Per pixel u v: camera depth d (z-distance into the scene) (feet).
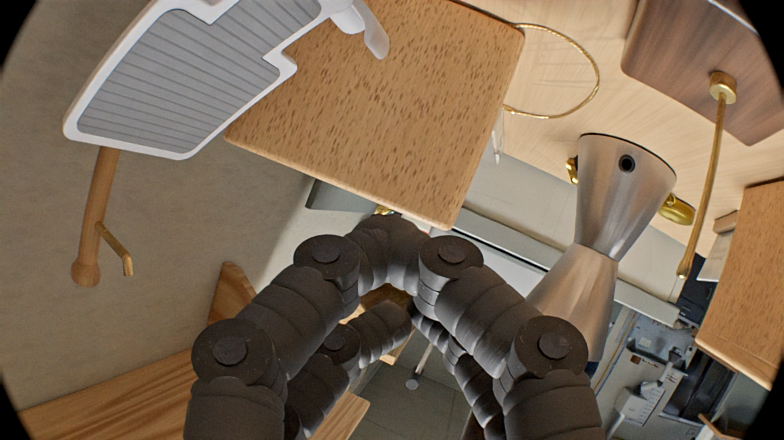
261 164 1.520
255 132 0.556
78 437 0.653
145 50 0.248
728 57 0.219
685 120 0.490
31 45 0.402
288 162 0.559
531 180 1.674
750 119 0.272
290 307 0.256
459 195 0.558
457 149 0.548
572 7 0.401
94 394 0.865
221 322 0.238
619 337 10.480
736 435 2.898
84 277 0.522
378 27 0.343
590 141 0.837
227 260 1.560
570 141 0.999
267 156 0.562
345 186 0.560
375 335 0.392
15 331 0.555
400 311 0.417
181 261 1.253
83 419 0.732
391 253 0.320
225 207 1.402
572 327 0.246
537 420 0.195
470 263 0.301
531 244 1.665
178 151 0.421
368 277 0.310
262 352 0.223
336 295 0.283
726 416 3.130
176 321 1.333
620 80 0.518
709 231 0.974
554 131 0.988
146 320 1.145
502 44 0.529
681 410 9.990
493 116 0.548
